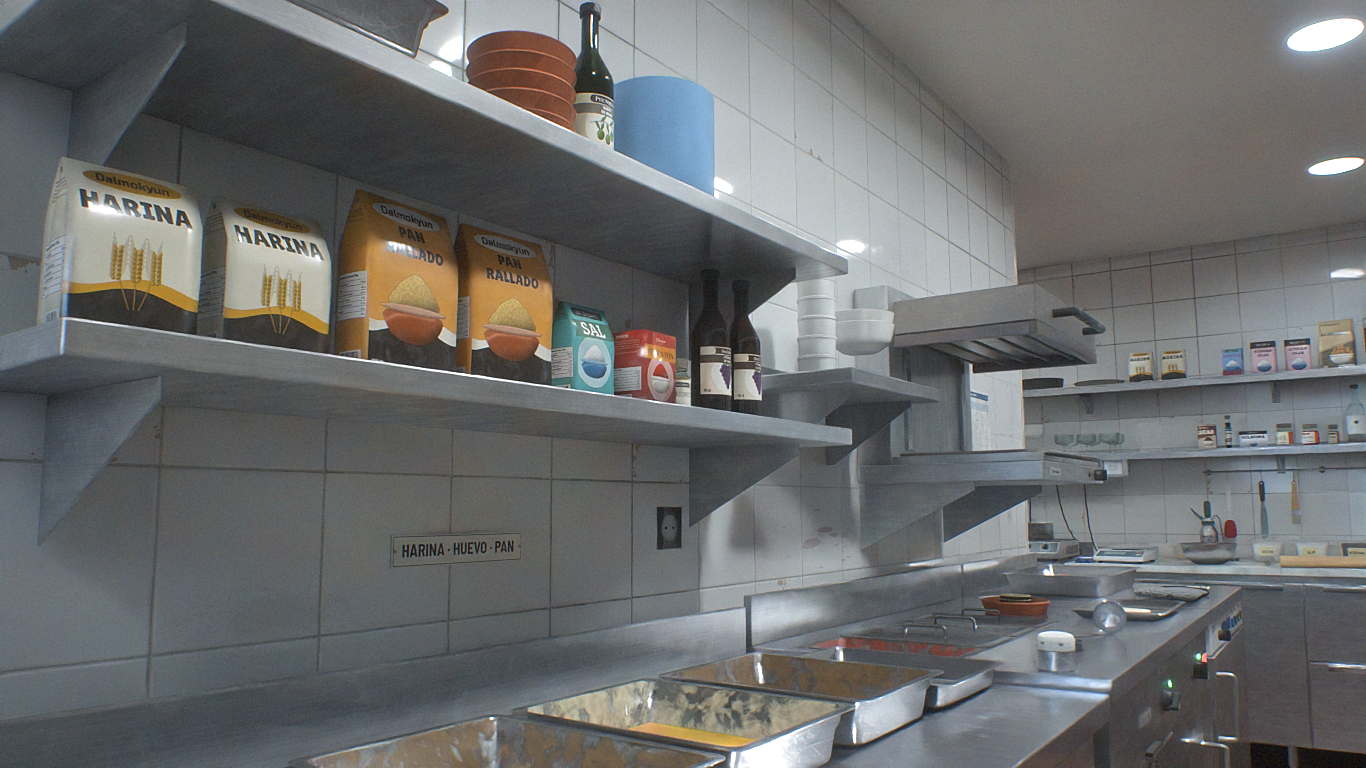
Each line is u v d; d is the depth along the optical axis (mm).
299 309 966
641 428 1341
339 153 1147
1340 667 3772
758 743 932
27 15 808
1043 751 1164
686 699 1238
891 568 2546
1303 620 3892
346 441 1211
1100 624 2038
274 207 1150
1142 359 4815
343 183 1233
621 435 1472
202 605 1045
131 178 864
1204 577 4168
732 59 2056
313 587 1158
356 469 1221
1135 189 4022
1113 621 2034
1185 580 4179
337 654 1179
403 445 1284
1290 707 3889
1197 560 4246
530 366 1241
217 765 1005
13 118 921
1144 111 3216
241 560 1086
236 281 914
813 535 2204
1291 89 3027
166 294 854
